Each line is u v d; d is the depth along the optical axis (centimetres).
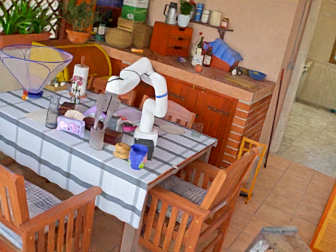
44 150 234.4
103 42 423.8
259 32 409.9
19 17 349.5
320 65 821.0
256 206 362.9
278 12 395.0
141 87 400.8
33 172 336.2
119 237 278.6
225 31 428.2
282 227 188.0
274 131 497.4
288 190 408.8
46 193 226.4
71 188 230.4
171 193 226.1
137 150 216.3
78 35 385.0
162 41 418.6
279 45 402.5
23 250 174.4
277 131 494.6
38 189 228.6
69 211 196.3
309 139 593.6
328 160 522.3
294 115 712.1
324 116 758.5
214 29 433.9
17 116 245.5
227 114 361.0
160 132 272.2
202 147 262.4
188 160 243.3
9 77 354.2
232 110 357.9
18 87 368.8
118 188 212.1
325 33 801.1
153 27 437.6
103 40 429.7
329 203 273.2
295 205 379.5
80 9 374.4
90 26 422.7
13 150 250.5
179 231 226.8
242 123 353.9
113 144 235.3
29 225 170.4
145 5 447.2
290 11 388.7
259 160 352.8
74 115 242.4
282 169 459.6
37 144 237.2
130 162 210.1
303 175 455.2
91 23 393.4
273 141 500.1
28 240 172.9
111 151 227.6
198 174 277.8
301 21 423.4
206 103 369.2
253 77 399.0
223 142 369.3
